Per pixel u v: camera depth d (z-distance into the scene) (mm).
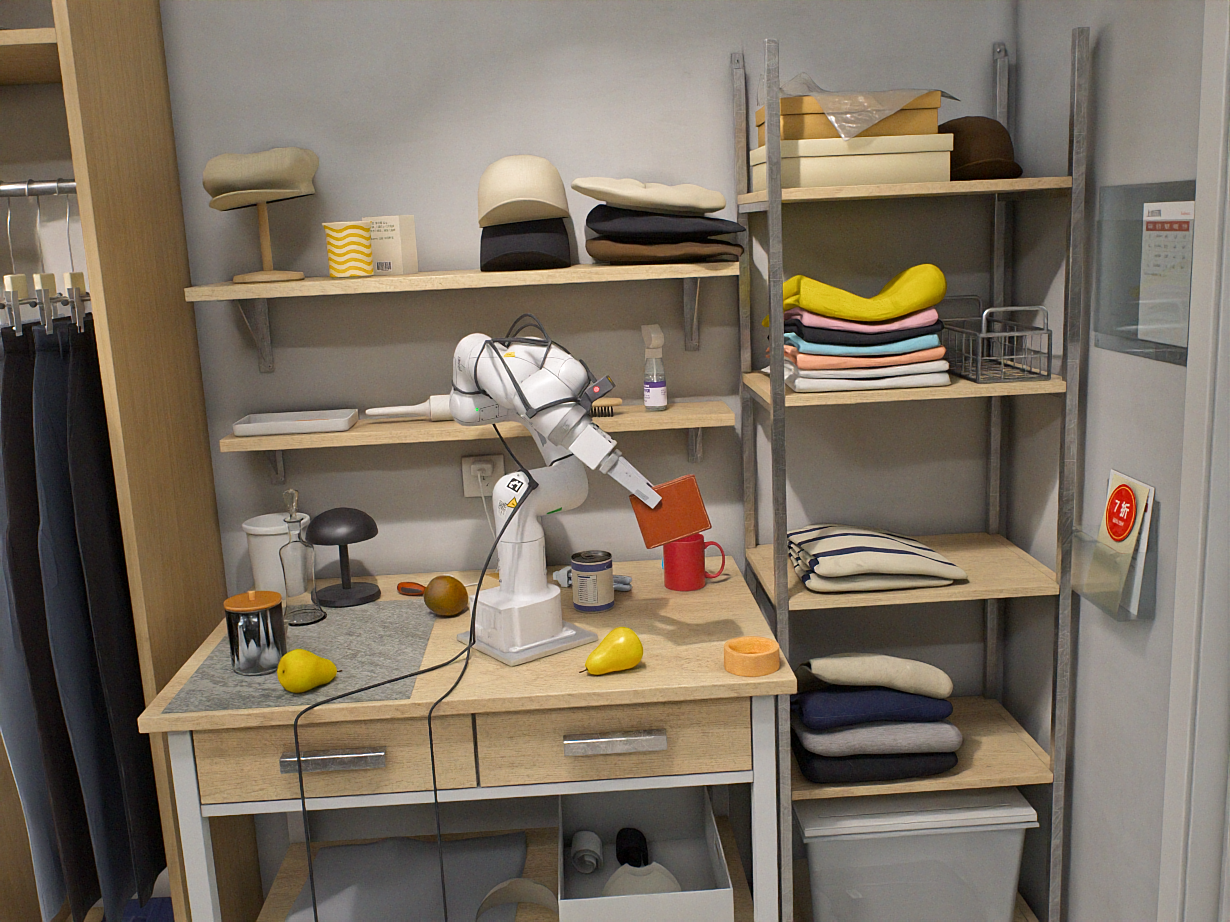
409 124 2258
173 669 2081
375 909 2187
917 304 2024
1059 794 2182
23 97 2208
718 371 2382
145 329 2033
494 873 2310
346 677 1866
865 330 2028
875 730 2153
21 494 1851
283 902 2244
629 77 2260
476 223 2301
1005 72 2265
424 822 2547
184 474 2197
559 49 2244
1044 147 2177
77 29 1805
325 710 1754
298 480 2385
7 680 1892
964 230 2349
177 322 2203
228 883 2325
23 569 1859
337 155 2263
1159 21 1739
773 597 2114
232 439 2194
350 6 2211
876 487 2446
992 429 2404
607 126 2277
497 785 1826
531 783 1828
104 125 1895
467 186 2286
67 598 1879
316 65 2229
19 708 1922
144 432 2002
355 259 2083
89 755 1921
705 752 1831
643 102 2271
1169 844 1815
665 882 2127
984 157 2101
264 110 2241
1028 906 2391
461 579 2371
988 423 2418
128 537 1936
